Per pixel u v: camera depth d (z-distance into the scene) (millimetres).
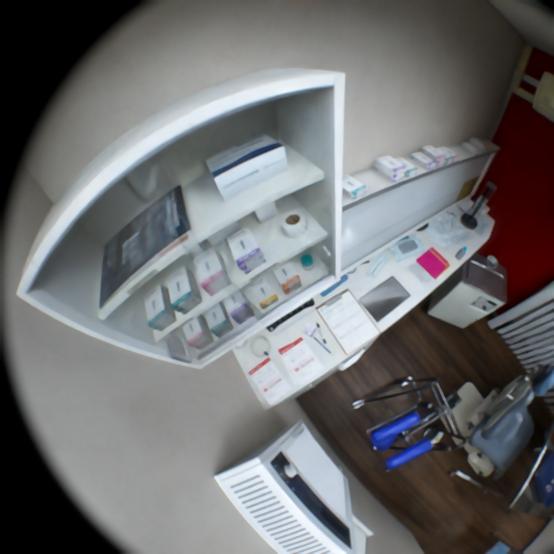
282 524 259
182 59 170
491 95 729
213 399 567
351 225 848
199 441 361
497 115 934
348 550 234
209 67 223
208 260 468
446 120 771
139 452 177
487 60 481
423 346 1972
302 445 634
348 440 1566
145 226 324
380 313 1154
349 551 232
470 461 1357
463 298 1563
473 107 767
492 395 1333
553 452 600
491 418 1014
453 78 547
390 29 300
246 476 317
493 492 866
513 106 803
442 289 1831
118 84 112
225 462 385
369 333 1101
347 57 355
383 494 1293
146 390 304
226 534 176
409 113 639
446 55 429
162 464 206
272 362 1022
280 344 1069
